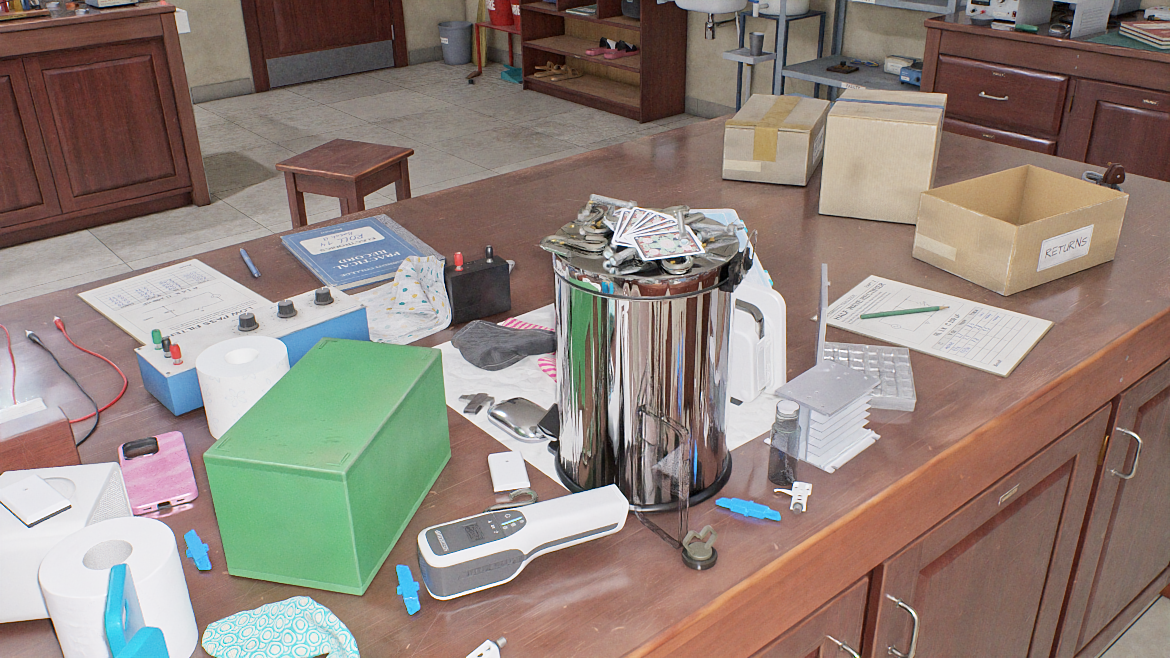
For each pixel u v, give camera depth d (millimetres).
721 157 2336
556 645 971
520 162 5270
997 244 1633
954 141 2417
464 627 994
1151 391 1690
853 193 1952
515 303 1654
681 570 1064
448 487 1202
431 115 6133
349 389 1108
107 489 1040
